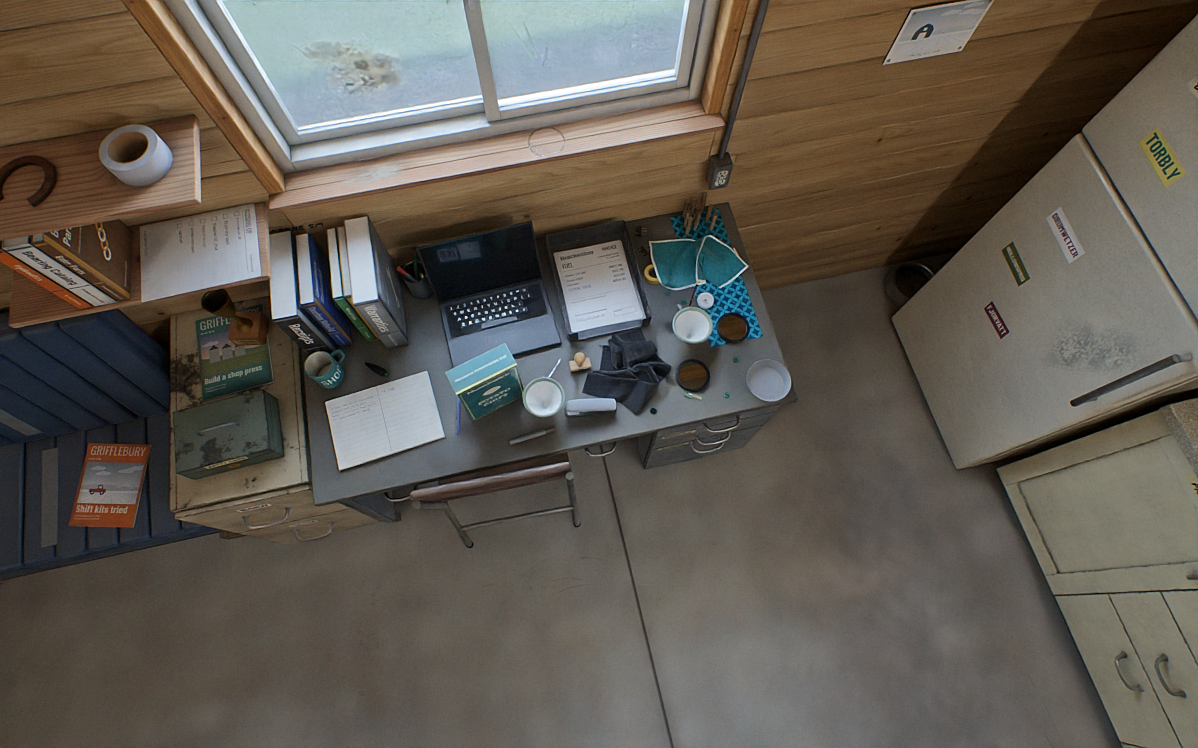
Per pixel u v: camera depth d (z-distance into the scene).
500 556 2.421
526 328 1.910
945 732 2.218
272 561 2.414
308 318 1.693
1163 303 1.546
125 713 2.235
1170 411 1.679
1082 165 1.681
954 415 2.432
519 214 1.902
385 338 1.838
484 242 1.803
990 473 2.534
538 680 2.273
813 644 2.315
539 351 1.901
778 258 2.556
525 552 2.426
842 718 2.232
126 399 2.029
